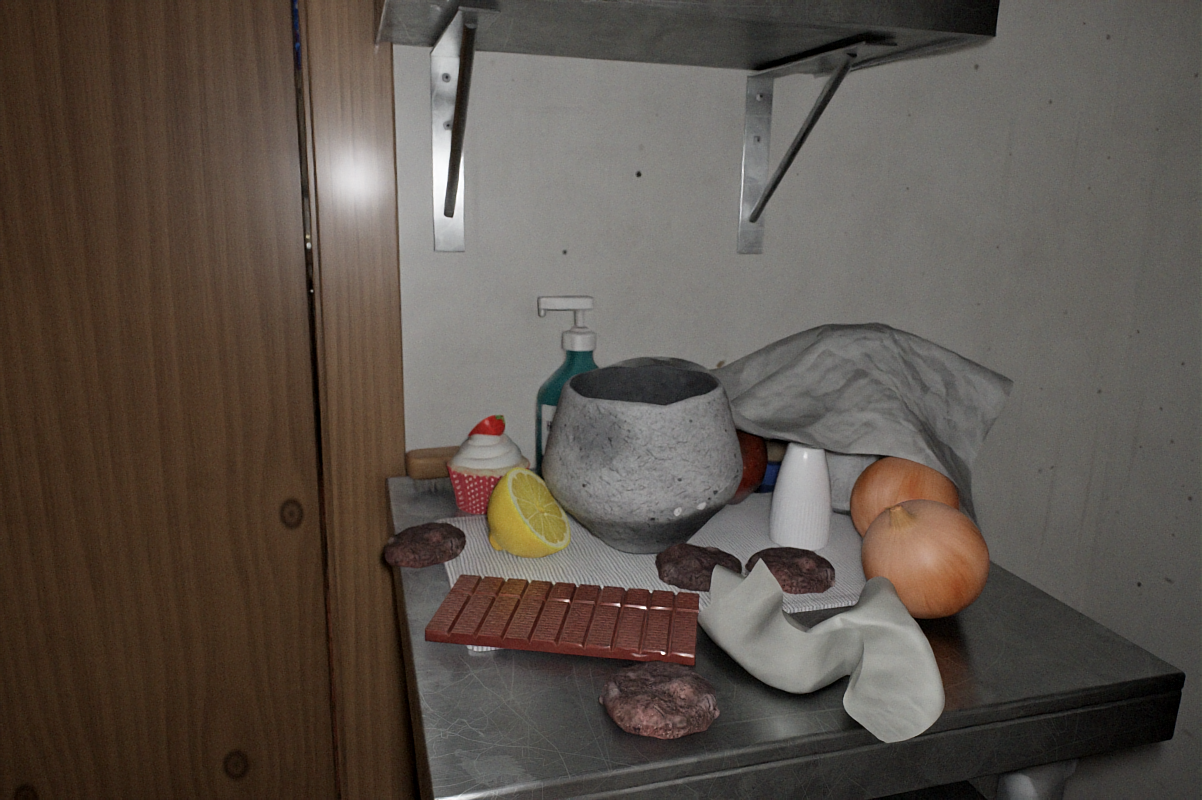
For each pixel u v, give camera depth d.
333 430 0.774
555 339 0.826
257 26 0.756
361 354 0.765
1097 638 0.526
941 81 0.877
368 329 0.762
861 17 0.574
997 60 0.889
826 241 0.883
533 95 0.767
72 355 0.776
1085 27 0.909
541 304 0.752
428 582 0.579
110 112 0.740
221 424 0.826
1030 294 0.970
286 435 0.845
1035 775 0.519
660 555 0.595
